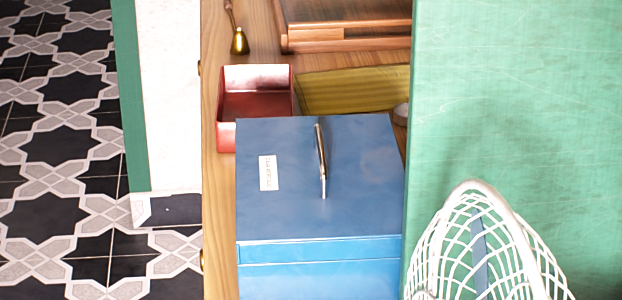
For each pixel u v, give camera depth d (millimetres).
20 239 2683
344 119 1180
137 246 2661
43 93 3446
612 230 952
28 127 3233
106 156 3069
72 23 3988
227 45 1577
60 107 3353
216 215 1165
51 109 3341
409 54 1547
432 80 850
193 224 2747
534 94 867
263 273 990
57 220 2765
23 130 3216
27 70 3611
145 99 2552
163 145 2624
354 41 1547
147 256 2622
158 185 2683
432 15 820
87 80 3530
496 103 868
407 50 1560
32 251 2636
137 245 2665
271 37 1603
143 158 2631
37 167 3013
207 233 1134
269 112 1377
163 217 2726
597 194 929
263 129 1160
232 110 1382
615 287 990
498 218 930
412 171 894
